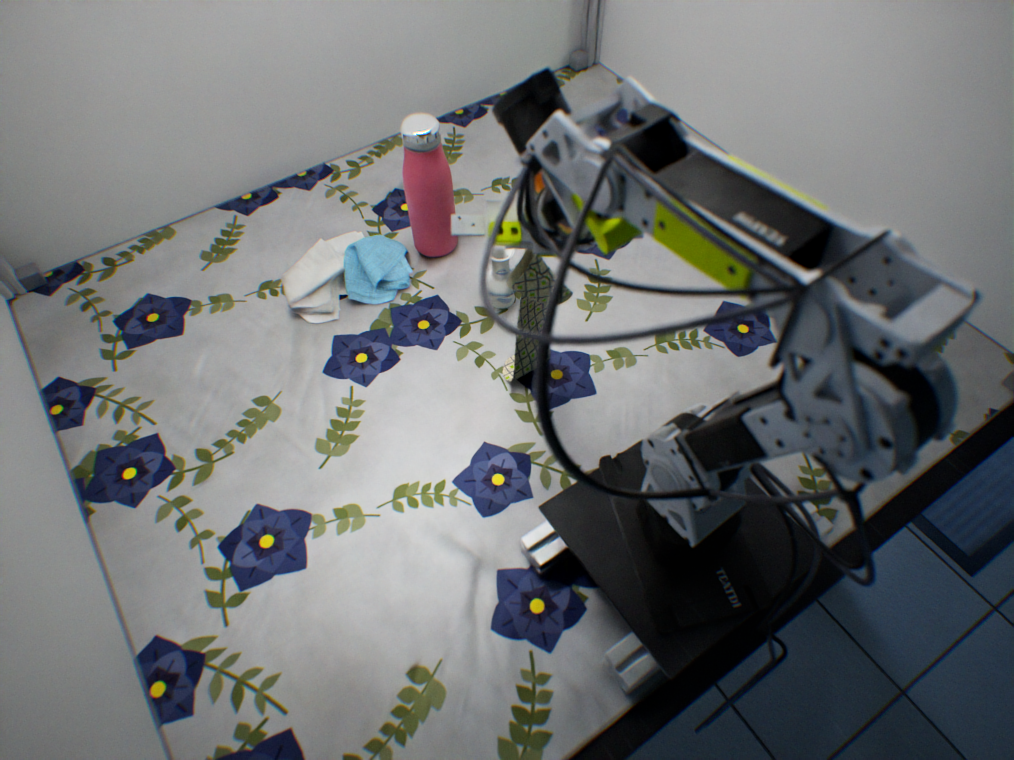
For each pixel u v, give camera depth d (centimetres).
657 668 72.6
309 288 103.1
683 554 72.6
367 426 92.2
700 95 124.4
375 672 74.1
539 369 45.7
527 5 127.4
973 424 91.5
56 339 101.4
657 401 94.1
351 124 122.9
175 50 98.7
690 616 71.7
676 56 124.8
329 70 113.8
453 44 123.9
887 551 156.9
